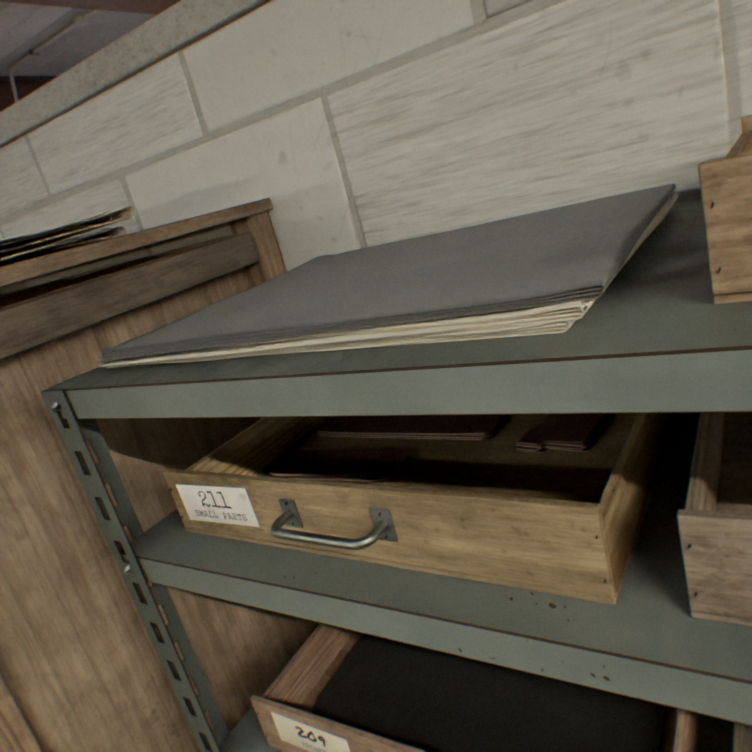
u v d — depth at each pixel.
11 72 3.391
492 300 0.359
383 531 0.455
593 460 0.537
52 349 0.677
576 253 0.414
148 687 0.749
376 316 0.402
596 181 0.666
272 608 0.511
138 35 0.902
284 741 0.671
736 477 0.460
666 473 0.498
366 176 0.808
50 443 0.669
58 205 1.177
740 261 0.294
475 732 0.624
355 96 0.774
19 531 0.638
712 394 0.266
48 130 1.109
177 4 0.847
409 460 0.626
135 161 1.024
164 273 0.760
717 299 0.306
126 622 0.730
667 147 0.619
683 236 0.473
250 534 0.565
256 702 0.670
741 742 0.502
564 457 0.555
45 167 1.154
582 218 0.560
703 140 0.601
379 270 0.596
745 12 0.550
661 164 0.628
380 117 0.767
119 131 1.016
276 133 0.857
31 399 0.655
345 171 0.825
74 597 0.681
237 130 0.892
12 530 0.632
